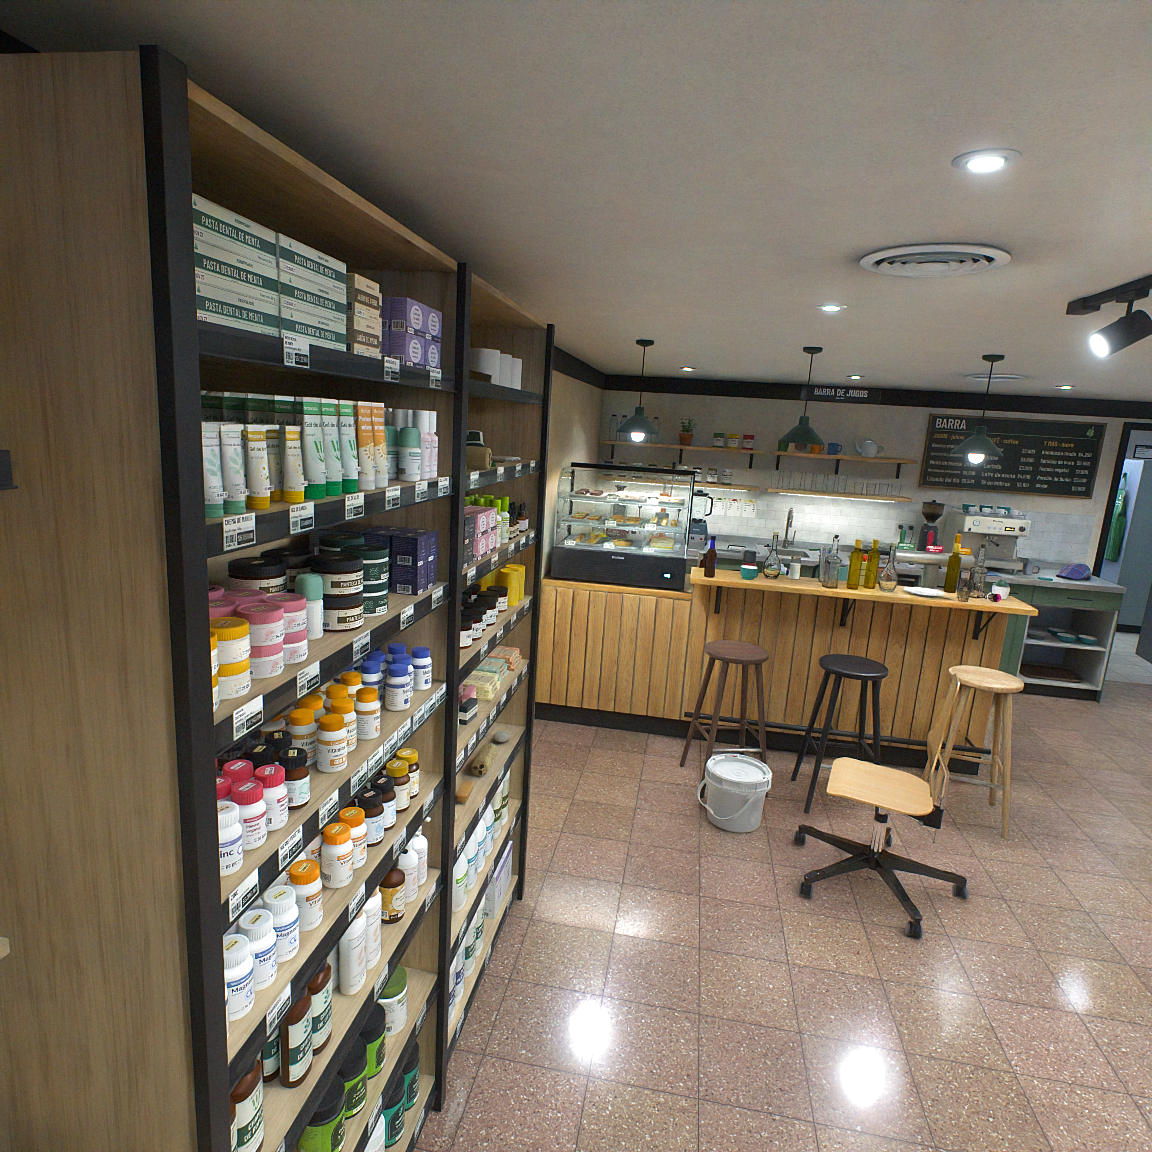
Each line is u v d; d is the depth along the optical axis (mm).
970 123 970
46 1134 989
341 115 1071
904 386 5638
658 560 4339
